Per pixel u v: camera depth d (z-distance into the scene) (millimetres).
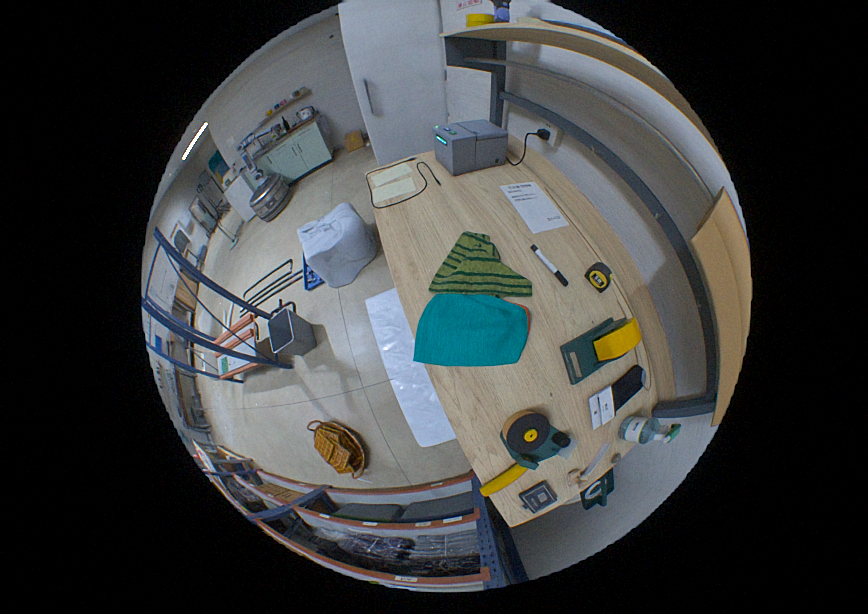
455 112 930
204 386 884
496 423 345
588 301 432
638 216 318
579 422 318
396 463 892
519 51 247
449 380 389
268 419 938
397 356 1180
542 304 439
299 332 1044
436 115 996
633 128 176
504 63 228
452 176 624
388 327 1253
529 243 504
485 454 316
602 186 399
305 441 907
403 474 855
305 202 1866
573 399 345
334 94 1445
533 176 620
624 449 241
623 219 378
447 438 966
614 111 191
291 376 1120
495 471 294
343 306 1324
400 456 916
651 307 330
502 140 536
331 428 928
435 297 457
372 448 934
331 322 1281
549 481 258
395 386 1107
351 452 846
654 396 286
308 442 907
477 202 568
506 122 624
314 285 1359
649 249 318
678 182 136
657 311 311
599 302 428
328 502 556
